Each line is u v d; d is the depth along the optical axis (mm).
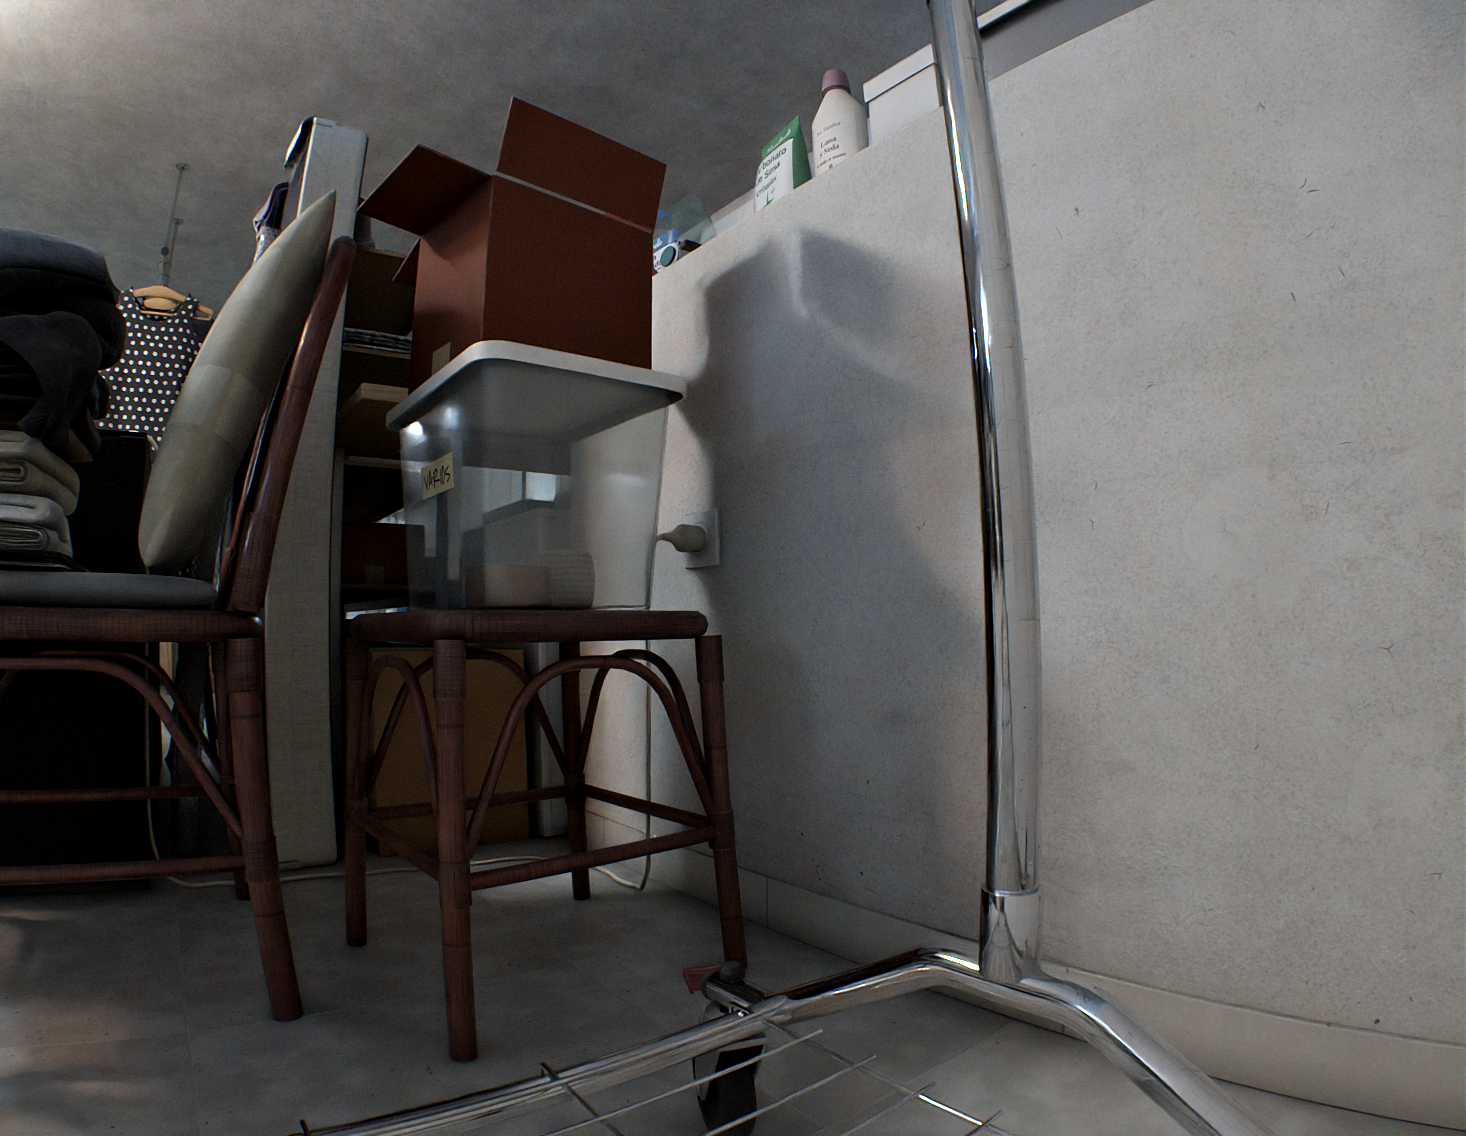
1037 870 370
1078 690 726
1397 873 485
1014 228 790
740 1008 471
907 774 887
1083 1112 557
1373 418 520
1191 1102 281
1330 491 549
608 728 1418
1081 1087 596
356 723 953
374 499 2348
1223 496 621
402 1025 732
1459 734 460
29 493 715
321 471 1316
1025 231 780
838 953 942
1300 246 560
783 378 1077
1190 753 634
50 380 639
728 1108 528
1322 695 548
